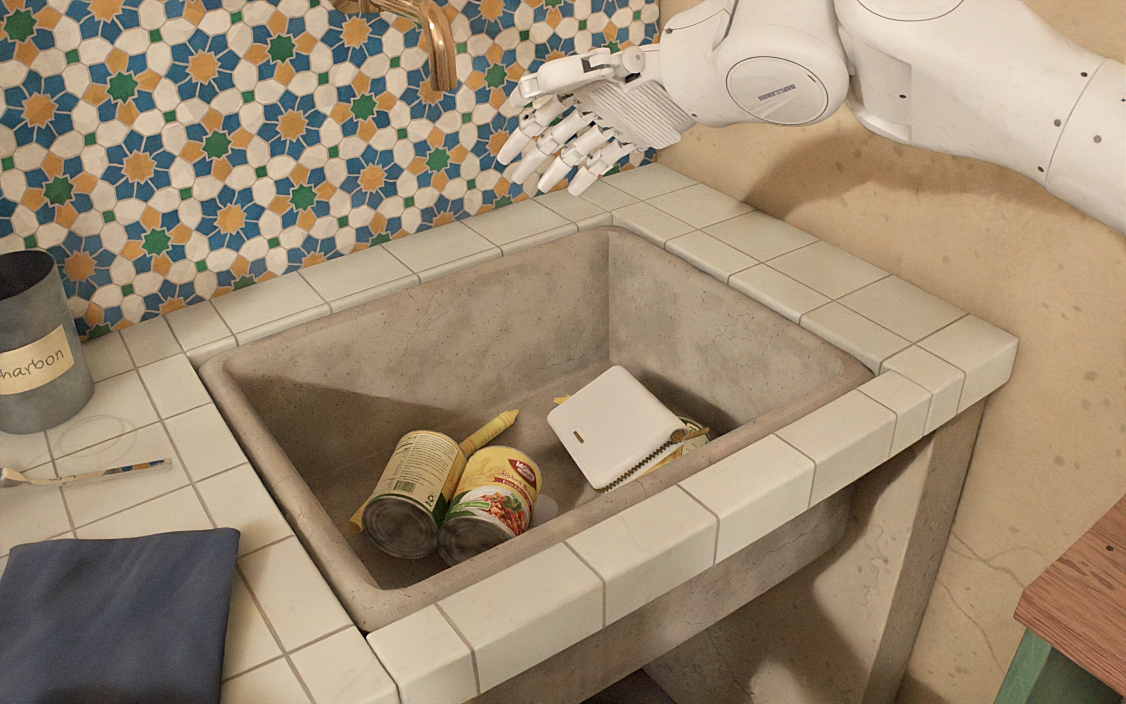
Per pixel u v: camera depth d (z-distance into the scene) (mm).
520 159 1103
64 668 529
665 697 1498
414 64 971
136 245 880
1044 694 533
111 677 526
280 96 902
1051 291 799
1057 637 461
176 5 803
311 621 582
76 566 604
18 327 711
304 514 675
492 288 998
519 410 1067
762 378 914
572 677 731
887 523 947
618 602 630
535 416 1056
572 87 606
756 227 1052
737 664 1287
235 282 960
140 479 705
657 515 660
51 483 690
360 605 599
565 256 1037
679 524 651
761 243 1018
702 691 1399
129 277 889
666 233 1044
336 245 1012
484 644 568
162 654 543
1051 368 823
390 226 1041
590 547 635
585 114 676
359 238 1025
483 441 1004
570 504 930
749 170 1094
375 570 858
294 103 914
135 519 665
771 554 827
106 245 861
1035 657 491
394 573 854
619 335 1110
